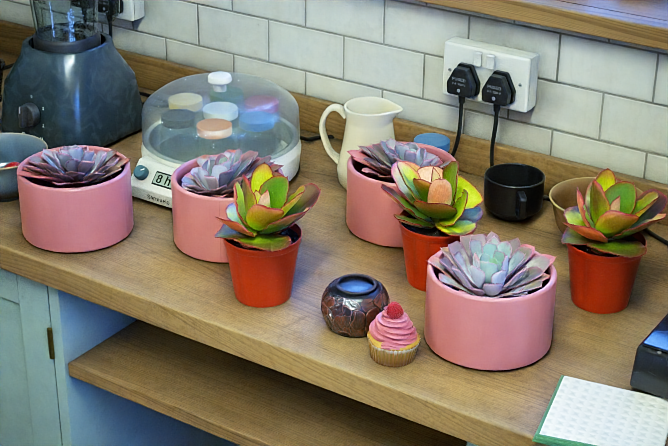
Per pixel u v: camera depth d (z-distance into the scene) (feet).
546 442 5.100
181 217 6.341
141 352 6.771
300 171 7.300
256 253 5.824
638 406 5.302
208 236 6.288
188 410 6.323
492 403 5.344
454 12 7.043
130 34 8.360
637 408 5.289
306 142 7.653
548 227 6.727
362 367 5.570
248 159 6.423
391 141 6.694
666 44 6.345
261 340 5.762
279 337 5.774
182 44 8.155
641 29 6.386
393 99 7.453
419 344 5.733
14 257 6.474
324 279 6.232
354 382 5.549
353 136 6.950
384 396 5.486
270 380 6.555
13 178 6.778
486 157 7.186
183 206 6.300
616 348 5.719
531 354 5.549
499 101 6.851
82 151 6.502
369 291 5.731
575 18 6.552
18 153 7.120
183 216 6.325
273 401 6.395
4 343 6.910
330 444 6.094
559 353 5.679
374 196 6.416
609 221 5.778
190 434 7.751
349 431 6.185
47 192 6.290
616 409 5.281
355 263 6.373
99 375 6.582
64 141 7.350
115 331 6.935
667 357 5.294
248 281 5.927
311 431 6.182
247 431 6.178
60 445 6.923
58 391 6.769
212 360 6.711
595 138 6.858
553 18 6.616
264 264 5.864
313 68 7.679
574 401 5.320
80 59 7.318
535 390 5.429
